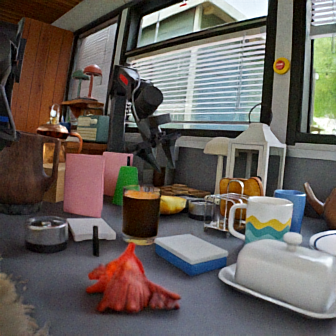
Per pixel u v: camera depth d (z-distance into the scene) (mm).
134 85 796
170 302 273
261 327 261
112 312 259
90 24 1837
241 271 344
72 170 607
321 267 292
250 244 359
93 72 1566
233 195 635
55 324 219
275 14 957
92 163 606
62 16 1958
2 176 493
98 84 1741
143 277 300
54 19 2008
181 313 277
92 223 516
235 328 257
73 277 317
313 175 843
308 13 912
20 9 1800
